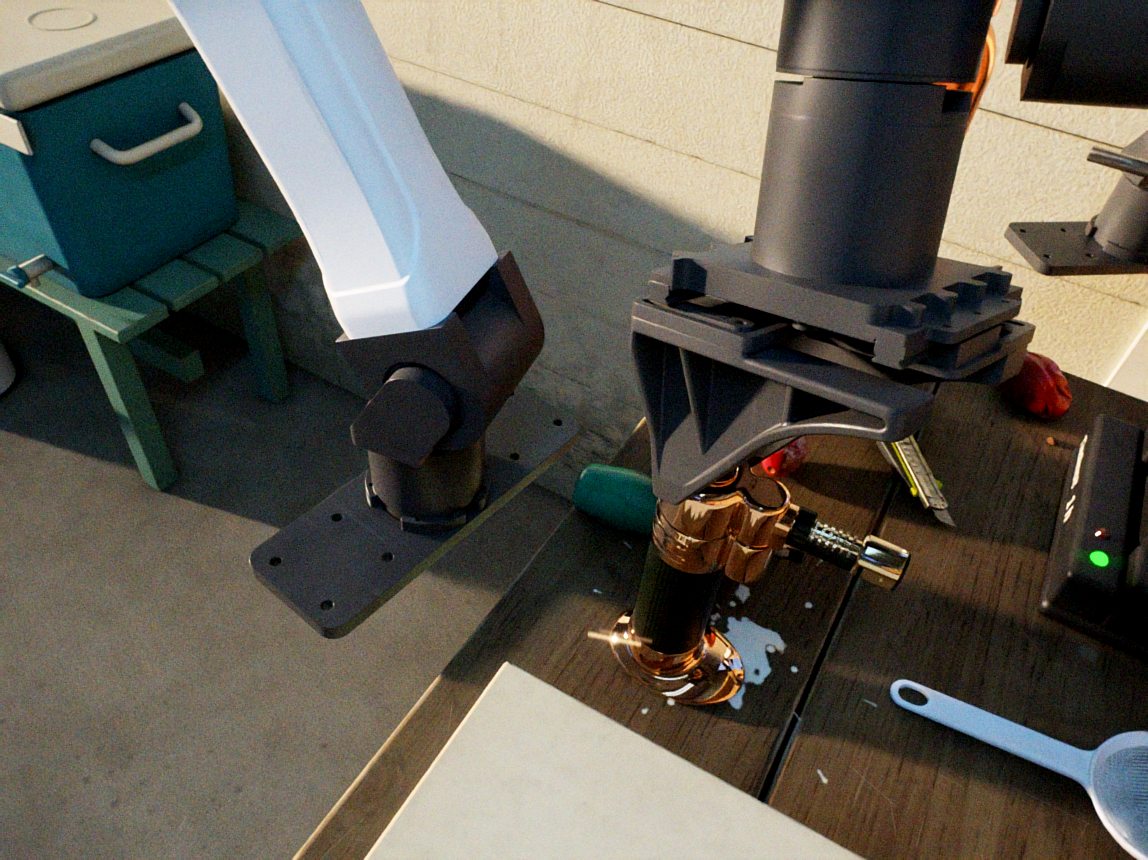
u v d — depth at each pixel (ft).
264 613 4.660
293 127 1.063
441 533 1.513
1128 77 0.698
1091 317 3.136
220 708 4.259
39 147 3.606
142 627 4.542
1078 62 0.700
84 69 3.601
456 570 4.963
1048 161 2.901
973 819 1.262
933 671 1.436
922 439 1.844
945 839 1.238
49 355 5.980
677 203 3.729
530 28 3.585
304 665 4.460
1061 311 3.177
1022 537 1.666
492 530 5.192
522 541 5.151
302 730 4.212
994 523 1.686
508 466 1.641
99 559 4.822
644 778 1.055
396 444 1.317
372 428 1.313
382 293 1.160
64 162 3.713
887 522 1.666
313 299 5.537
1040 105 2.799
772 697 1.375
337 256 1.169
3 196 3.946
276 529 5.069
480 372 1.217
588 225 4.062
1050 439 1.866
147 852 3.765
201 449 5.471
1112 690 1.437
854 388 0.784
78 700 4.230
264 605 4.696
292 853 3.809
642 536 1.552
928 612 1.521
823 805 1.259
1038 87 0.742
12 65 3.425
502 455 1.660
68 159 3.723
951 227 3.182
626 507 1.513
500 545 5.117
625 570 1.530
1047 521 1.702
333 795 4.002
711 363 0.948
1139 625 1.431
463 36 3.768
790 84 0.797
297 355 6.034
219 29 1.009
